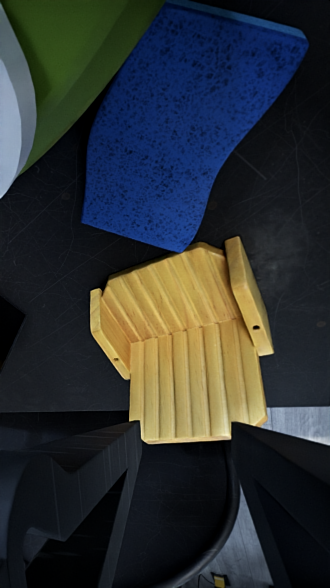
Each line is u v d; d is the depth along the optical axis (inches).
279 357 11.40
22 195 10.03
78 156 8.86
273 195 8.22
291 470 2.45
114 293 11.18
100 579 2.90
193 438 9.89
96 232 10.18
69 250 10.86
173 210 8.09
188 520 22.60
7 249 11.51
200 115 6.70
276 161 7.74
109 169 7.86
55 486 2.16
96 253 10.66
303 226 8.50
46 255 11.24
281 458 2.61
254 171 7.99
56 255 11.13
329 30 6.19
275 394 12.58
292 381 11.94
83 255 10.84
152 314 11.29
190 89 6.48
